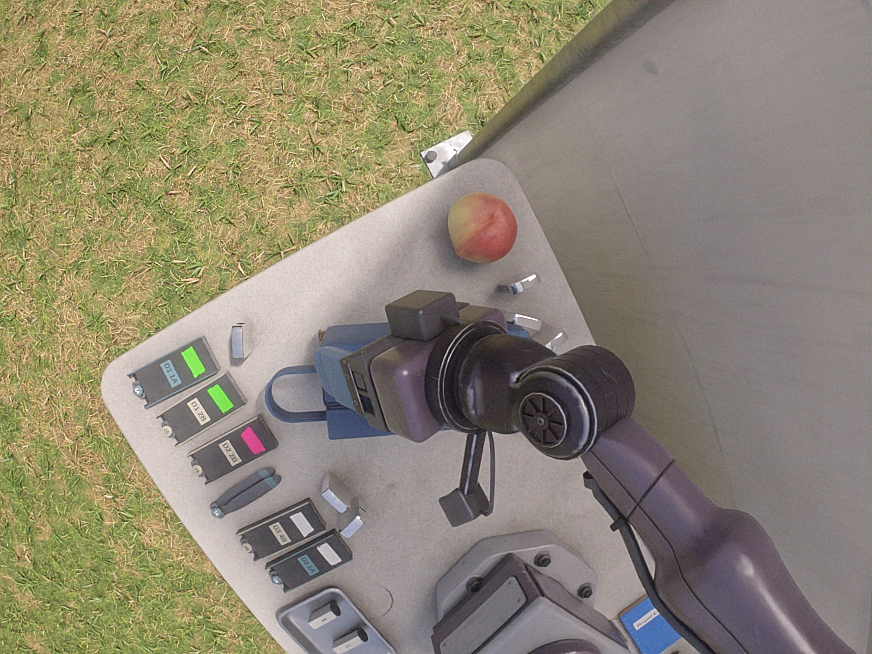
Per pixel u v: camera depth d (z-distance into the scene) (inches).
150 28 46.67
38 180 46.57
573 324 25.76
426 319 11.80
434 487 25.61
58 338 48.71
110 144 47.53
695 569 7.46
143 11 46.28
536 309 25.39
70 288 48.43
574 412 8.82
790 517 24.68
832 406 18.17
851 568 19.86
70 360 49.15
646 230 26.89
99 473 50.78
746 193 18.02
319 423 24.45
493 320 12.74
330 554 24.48
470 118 52.73
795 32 11.90
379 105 51.27
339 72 50.30
